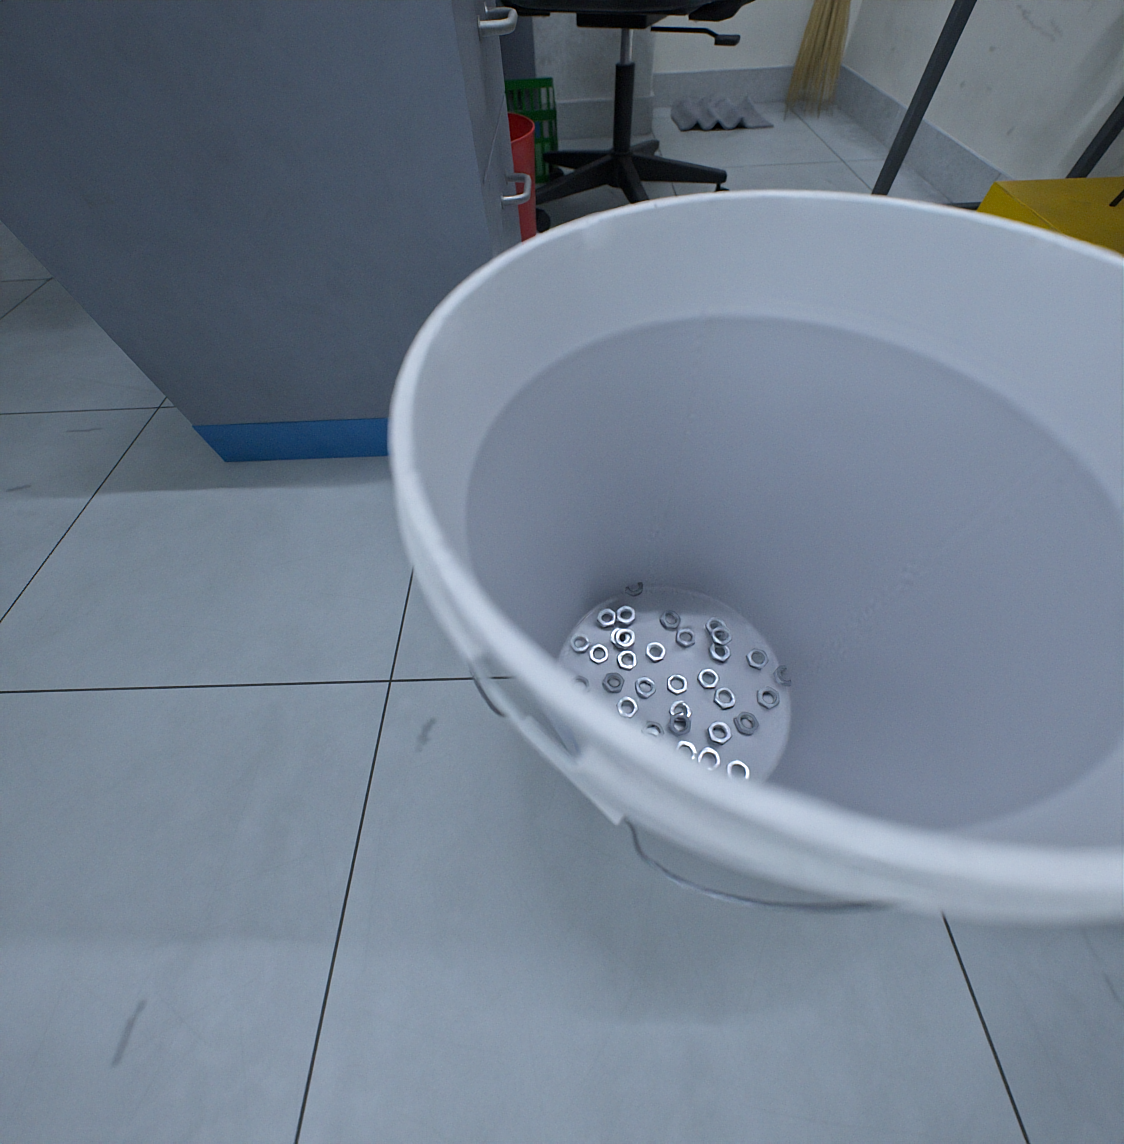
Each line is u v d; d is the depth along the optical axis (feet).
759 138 5.319
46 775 1.707
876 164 4.753
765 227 0.929
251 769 1.694
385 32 1.252
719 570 1.841
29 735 1.792
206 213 1.598
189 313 1.892
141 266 1.738
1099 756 0.542
